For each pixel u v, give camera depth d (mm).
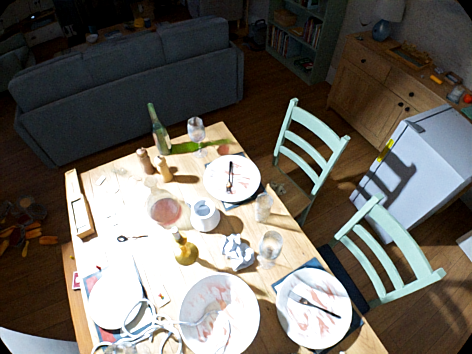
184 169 1208
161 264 936
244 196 1085
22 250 1710
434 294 1510
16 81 1561
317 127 1222
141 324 805
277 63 3201
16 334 825
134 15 3979
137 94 1987
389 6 1649
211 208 986
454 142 1186
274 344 775
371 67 1900
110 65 1819
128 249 970
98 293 852
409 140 1276
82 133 1986
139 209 1078
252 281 898
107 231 1015
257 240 991
